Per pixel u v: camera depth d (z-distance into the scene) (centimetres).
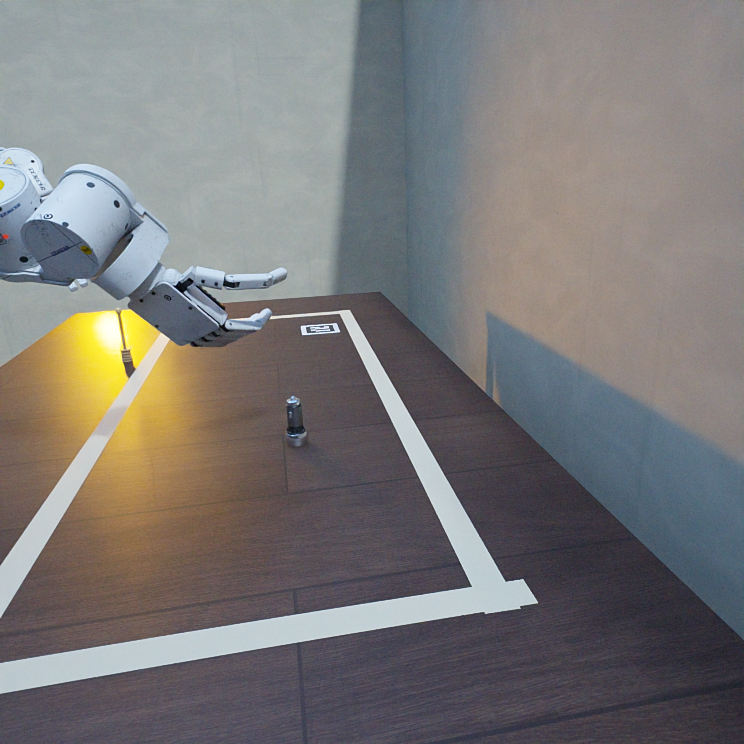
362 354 117.4
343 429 83.1
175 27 237.6
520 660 43.0
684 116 89.5
